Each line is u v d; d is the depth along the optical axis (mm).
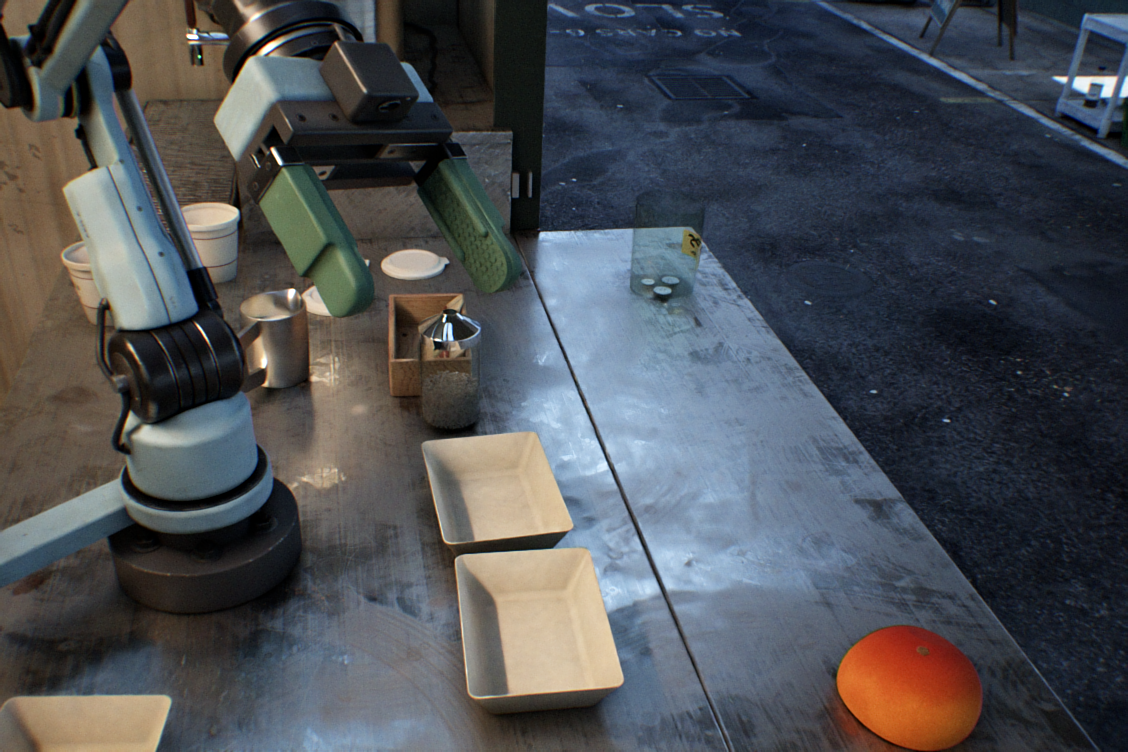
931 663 817
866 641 853
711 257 1584
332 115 496
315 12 514
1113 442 2854
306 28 513
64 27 707
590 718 821
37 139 2058
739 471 1115
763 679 865
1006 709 849
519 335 1346
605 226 3968
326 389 1213
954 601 957
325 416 1165
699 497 1072
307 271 481
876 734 821
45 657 845
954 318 3451
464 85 1722
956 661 825
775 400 1241
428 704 825
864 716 824
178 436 836
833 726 826
